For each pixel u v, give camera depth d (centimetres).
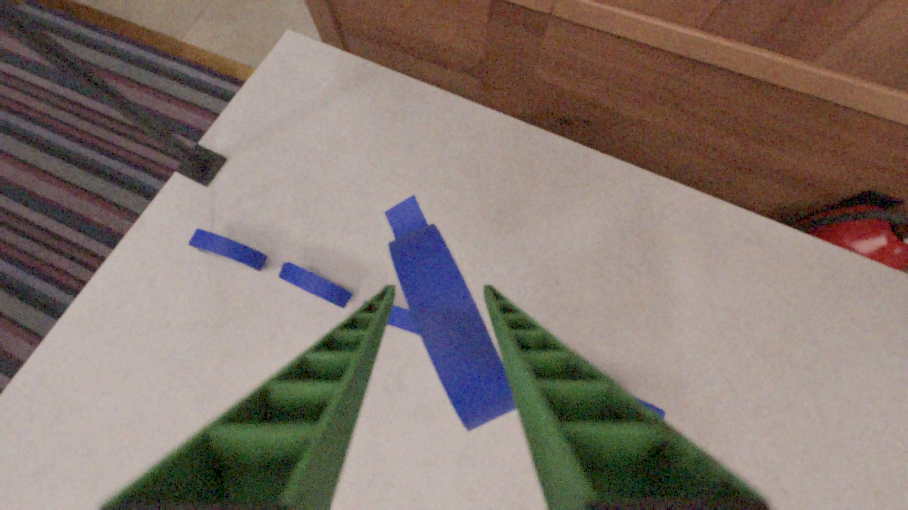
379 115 63.6
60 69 39.4
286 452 6.3
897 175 66.0
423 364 51.0
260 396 7.5
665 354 50.7
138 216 135.9
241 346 52.3
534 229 56.7
